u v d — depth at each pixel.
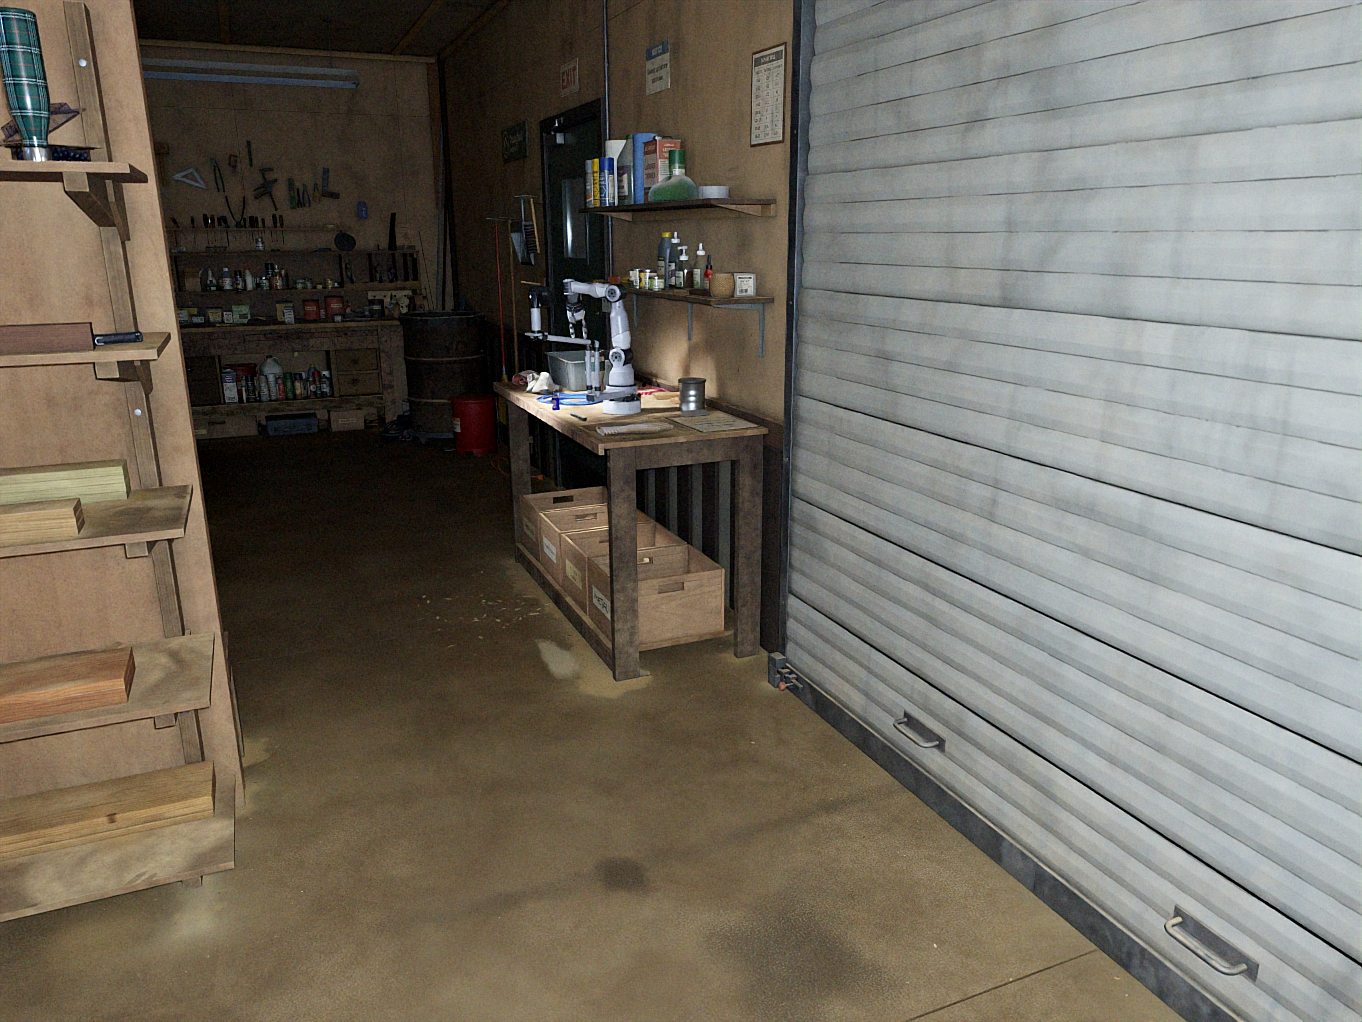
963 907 2.275
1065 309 2.092
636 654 3.432
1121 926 2.078
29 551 1.884
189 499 2.205
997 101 2.214
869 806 2.678
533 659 3.613
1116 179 1.930
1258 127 1.667
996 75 2.215
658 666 3.549
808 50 2.893
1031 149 2.144
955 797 2.555
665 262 3.931
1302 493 1.646
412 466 6.631
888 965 2.096
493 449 6.996
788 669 3.334
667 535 4.003
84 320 2.247
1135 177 1.889
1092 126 1.979
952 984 2.043
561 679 3.449
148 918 2.252
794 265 3.005
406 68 7.887
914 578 2.644
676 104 3.870
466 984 2.049
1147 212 1.870
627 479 3.251
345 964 2.107
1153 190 1.858
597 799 2.717
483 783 2.799
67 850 2.238
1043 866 2.275
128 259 2.252
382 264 8.172
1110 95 1.936
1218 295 1.753
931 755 2.645
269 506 5.669
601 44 4.553
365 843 2.525
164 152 7.320
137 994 2.026
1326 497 1.610
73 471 2.150
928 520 2.574
